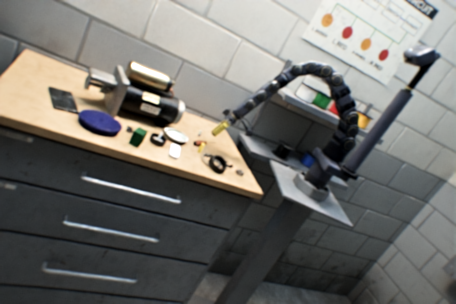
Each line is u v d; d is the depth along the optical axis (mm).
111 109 1206
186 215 1270
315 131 1975
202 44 1564
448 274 2174
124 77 1206
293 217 1563
